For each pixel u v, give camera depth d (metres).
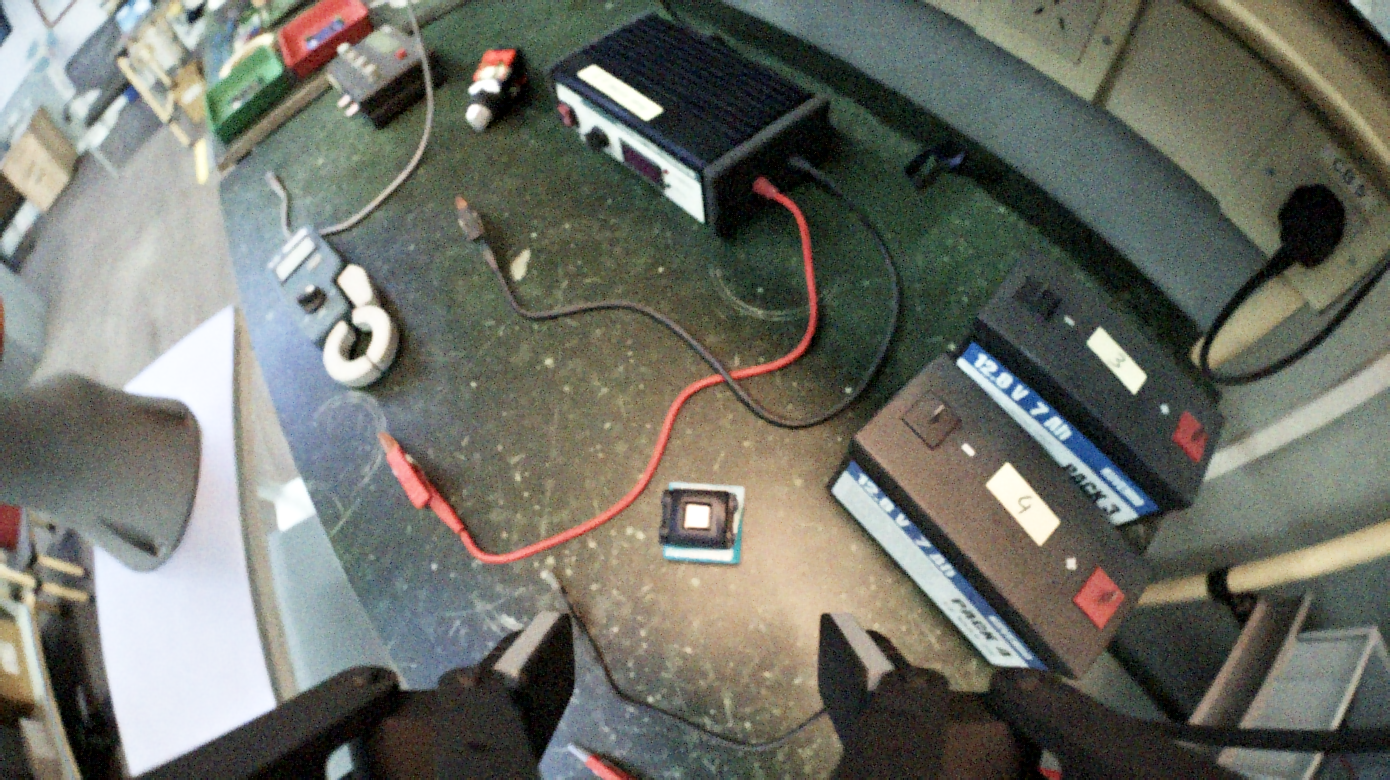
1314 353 0.265
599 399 0.348
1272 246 0.196
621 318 0.371
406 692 0.082
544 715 0.098
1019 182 0.405
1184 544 0.512
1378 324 0.199
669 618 0.293
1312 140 0.143
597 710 0.274
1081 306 0.250
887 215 0.394
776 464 0.325
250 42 0.683
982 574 0.205
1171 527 0.519
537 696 0.095
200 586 0.431
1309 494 0.318
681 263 0.386
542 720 0.096
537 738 0.091
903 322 0.358
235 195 0.481
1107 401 0.229
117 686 0.374
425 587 0.305
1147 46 0.198
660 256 0.389
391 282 0.400
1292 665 0.286
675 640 0.288
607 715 0.273
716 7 0.528
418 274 0.401
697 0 0.537
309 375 0.372
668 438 0.335
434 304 0.387
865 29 0.448
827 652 0.117
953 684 0.267
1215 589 0.407
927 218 0.392
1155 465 0.215
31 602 0.732
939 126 0.433
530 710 0.090
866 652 0.099
